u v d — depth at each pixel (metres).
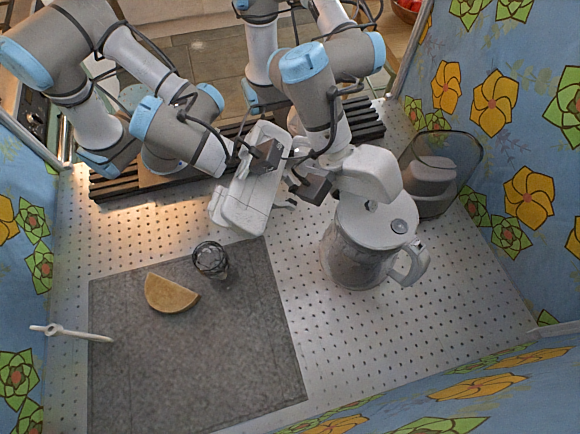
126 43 0.492
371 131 0.907
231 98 2.240
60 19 0.439
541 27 0.530
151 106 0.408
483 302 0.721
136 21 2.367
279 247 0.784
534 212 0.633
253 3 0.535
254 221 0.465
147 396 0.631
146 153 0.482
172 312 0.682
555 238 0.603
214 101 0.548
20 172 0.733
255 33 0.591
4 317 0.589
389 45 1.316
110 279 0.742
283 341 0.678
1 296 0.595
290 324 0.699
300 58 0.363
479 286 0.738
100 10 0.472
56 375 0.652
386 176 0.429
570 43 0.494
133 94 0.678
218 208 0.454
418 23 0.800
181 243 0.789
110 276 0.745
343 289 0.735
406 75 0.940
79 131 0.577
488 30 0.630
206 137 0.440
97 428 0.606
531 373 0.394
